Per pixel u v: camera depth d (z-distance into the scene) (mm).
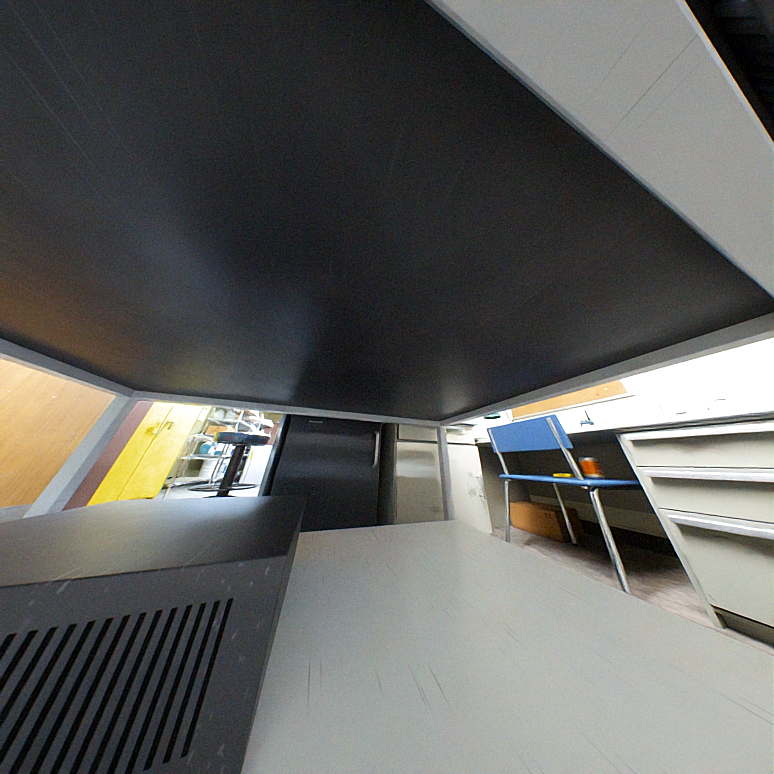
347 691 198
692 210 146
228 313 297
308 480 850
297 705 186
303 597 333
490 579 398
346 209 171
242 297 267
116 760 126
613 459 1111
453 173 149
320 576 394
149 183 158
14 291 266
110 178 156
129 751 129
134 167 150
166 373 515
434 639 259
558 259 208
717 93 100
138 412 1256
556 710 187
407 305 274
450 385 548
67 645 137
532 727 174
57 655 134
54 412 834
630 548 1008
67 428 885
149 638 149
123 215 179
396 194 161
